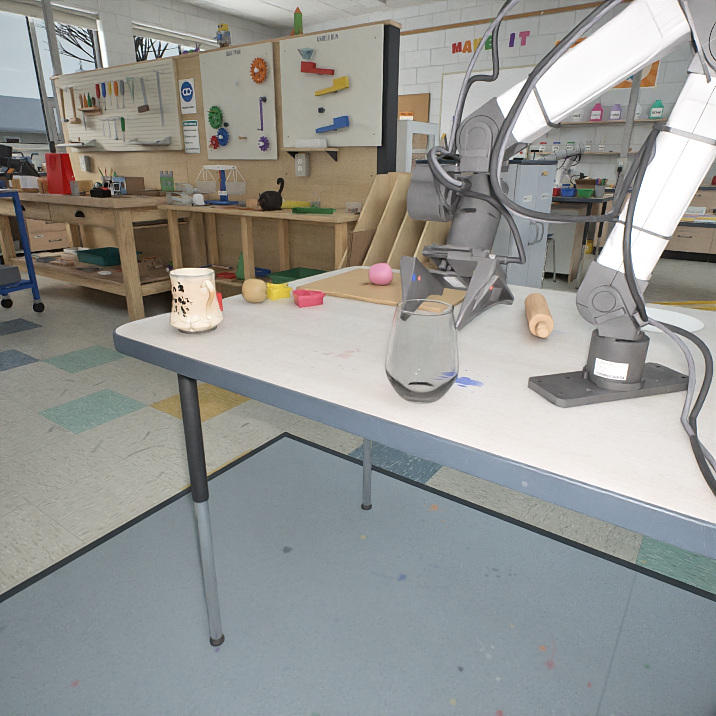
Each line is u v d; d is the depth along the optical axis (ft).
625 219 1.731
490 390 2.097
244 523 4.869
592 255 19.380
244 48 9.734
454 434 1.754
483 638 3.701
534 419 1.860
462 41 21.754
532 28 20.145
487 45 21.237
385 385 2.139
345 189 9.434
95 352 9.227
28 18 18.075
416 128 9.557
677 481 1.500
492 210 2.091
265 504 5.141
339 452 6.061
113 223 10.360
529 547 4.583
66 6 18.691
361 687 3.350
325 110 9.101
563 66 1.824
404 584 4.172
